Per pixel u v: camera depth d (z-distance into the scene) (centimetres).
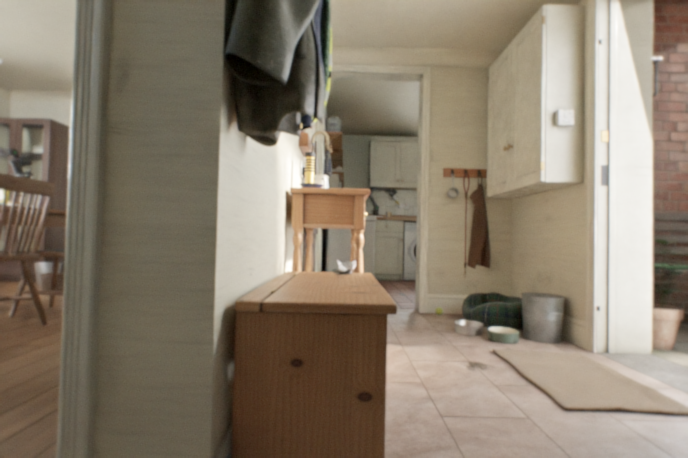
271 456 82.6
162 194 75.9
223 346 81.6
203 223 75.8
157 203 75.9
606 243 212.2
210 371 75.1
